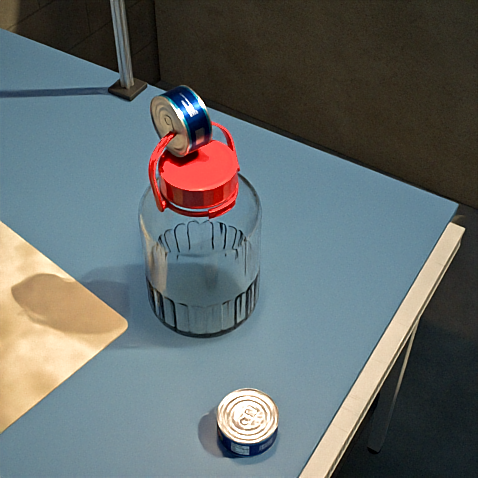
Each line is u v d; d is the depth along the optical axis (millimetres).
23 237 1345
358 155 2817
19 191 1423
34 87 1641
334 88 2684
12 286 1266
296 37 2637
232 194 1037
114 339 1196
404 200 1409
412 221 1373
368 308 1240
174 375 1154
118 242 1337
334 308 1240
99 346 1186
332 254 1319
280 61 2745
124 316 1228
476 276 2461
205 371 1159
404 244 1335
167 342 1195
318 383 1145
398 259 1312
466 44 2293
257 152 1499
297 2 2543
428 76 2438
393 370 1758
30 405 1116
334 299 1253
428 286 1275
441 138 2560
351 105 2689
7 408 1112
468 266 2490
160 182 1034
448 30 2298
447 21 2281
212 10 2774
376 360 1176
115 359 1173
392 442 2066
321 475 1049
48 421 1101
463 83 2382
